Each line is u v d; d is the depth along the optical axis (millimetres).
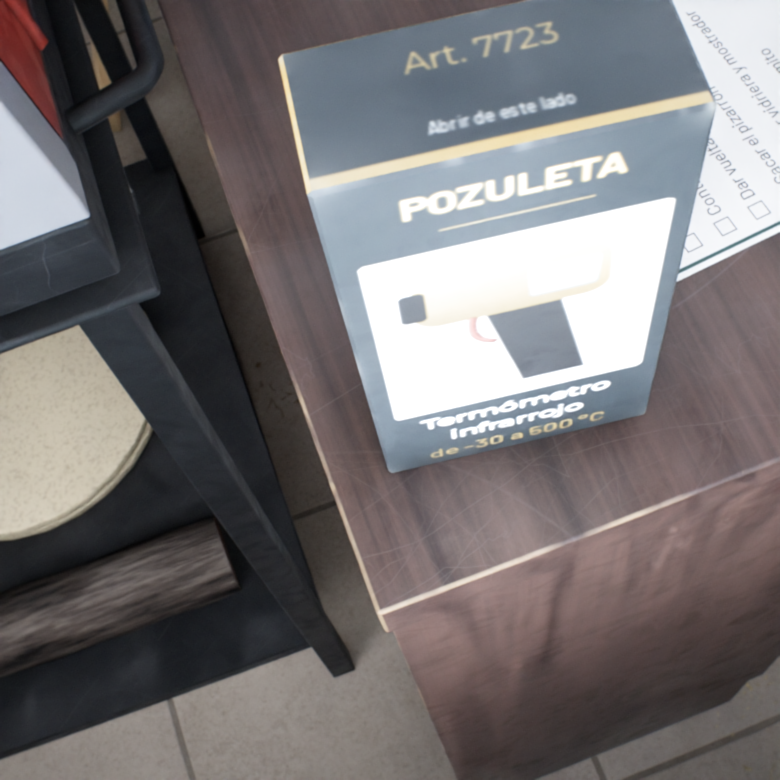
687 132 287
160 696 1116
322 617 1068
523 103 284
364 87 290
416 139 282
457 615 525
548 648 655
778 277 470
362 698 1255
